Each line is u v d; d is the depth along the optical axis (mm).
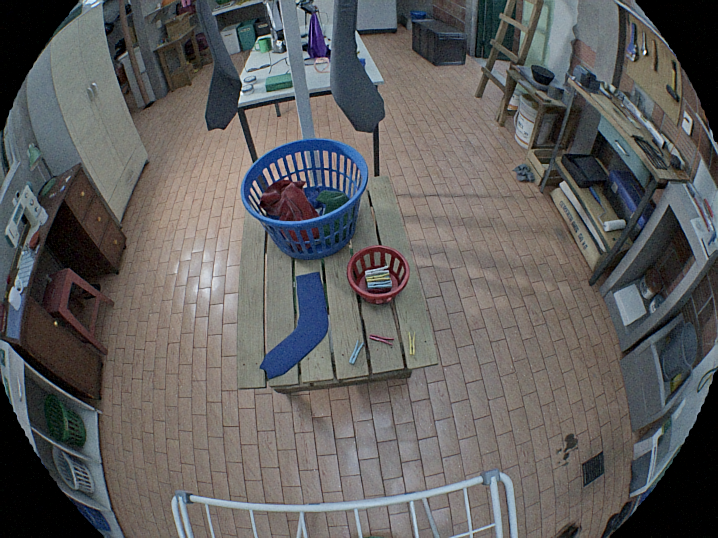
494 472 373
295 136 2417
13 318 713
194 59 3718
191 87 3372
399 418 1267
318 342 1002
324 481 1118
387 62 3216
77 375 1093
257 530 958
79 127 1359
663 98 863
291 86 1365
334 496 1076
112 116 1767
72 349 1113
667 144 940
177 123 2817
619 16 811
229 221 1951
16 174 935
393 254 1070
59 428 932
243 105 1348
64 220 1279
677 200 783
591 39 1310
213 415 1287
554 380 1276
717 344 504
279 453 1193
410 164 2147
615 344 1317
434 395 1314
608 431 1047
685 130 743
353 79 544
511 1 1825
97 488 851
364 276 1127
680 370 816
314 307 1071
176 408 1295
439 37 2835
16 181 951
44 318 922
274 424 1271
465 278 1634
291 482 1114
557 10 1492
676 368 848
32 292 1175
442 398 1302
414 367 942
